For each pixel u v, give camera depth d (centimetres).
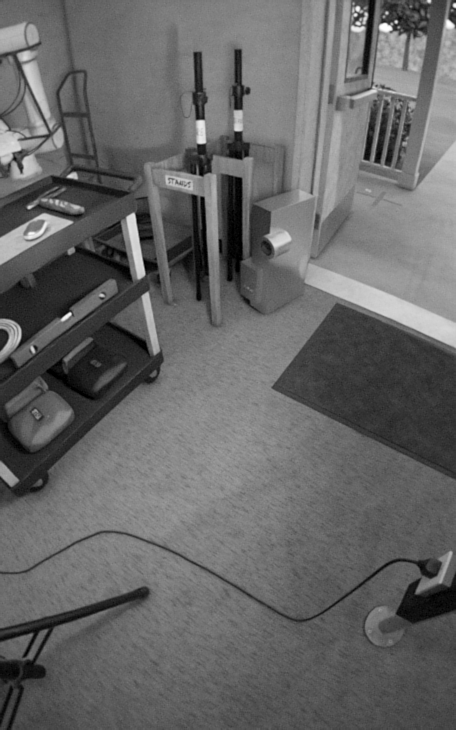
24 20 161.7
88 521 128.1
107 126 229.9
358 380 172.6
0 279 83.1
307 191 192.6
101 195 115.1
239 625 105.0
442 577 58.7
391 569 115.2
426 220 294.2
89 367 147.2
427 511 128.9
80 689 88.3
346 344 188.7
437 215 303.4
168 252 219.2
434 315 205.5
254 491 137.4
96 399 145.1
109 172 118.0
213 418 159.8
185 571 117.1
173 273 232.7
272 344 189.4
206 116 186.2
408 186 340.7
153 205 167.4
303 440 152.1
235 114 156.4
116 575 115.2
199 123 140.1
